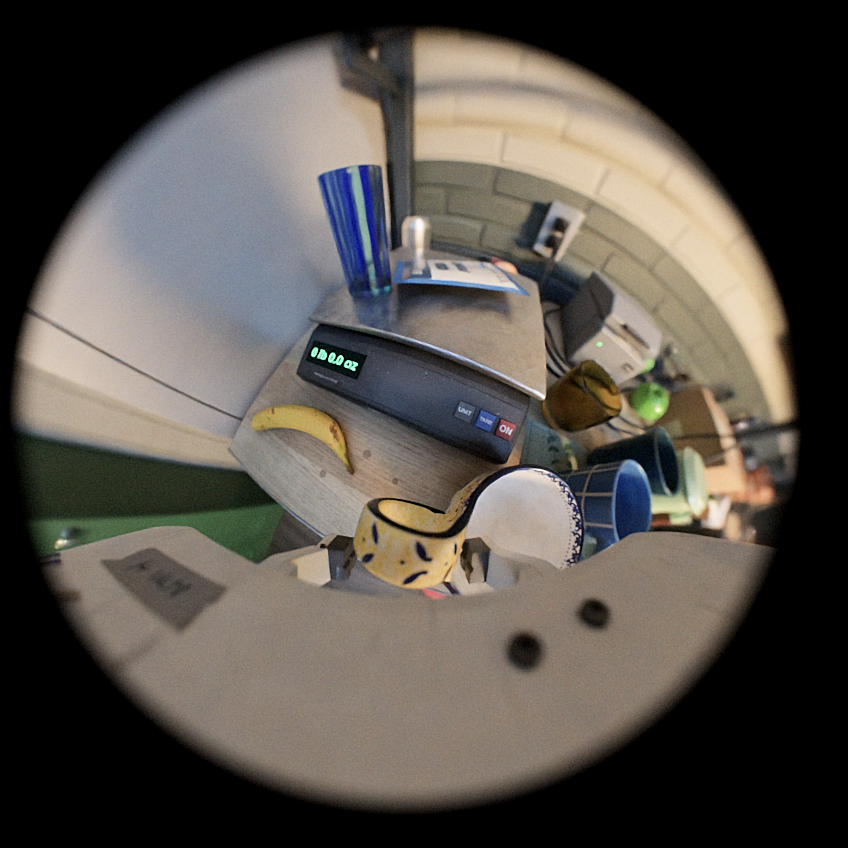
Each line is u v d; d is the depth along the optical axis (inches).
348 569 2.31
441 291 7.12
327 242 8.06
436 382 6.28
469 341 5.83
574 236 6.19
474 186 6.58
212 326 4.92
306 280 8.71
